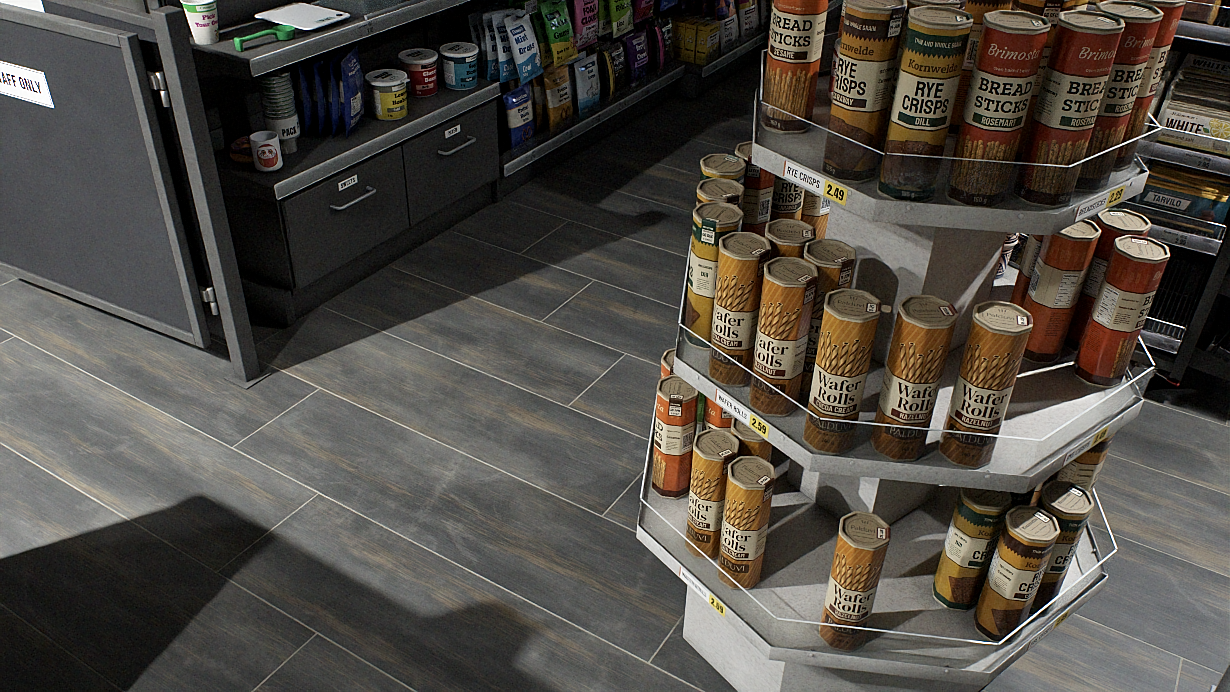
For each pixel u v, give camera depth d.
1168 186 2.509
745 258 1.472
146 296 2.714
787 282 1.409
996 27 1.210
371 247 3.147
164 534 2.291
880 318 1.632
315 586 2.174
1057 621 1.701
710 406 1.812
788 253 1.522
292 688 1.959
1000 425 1.422
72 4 2.388
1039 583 1.595
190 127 2.354
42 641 2.037
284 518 2.342
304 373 2.815
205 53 2.619
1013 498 1.635
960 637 1.664
